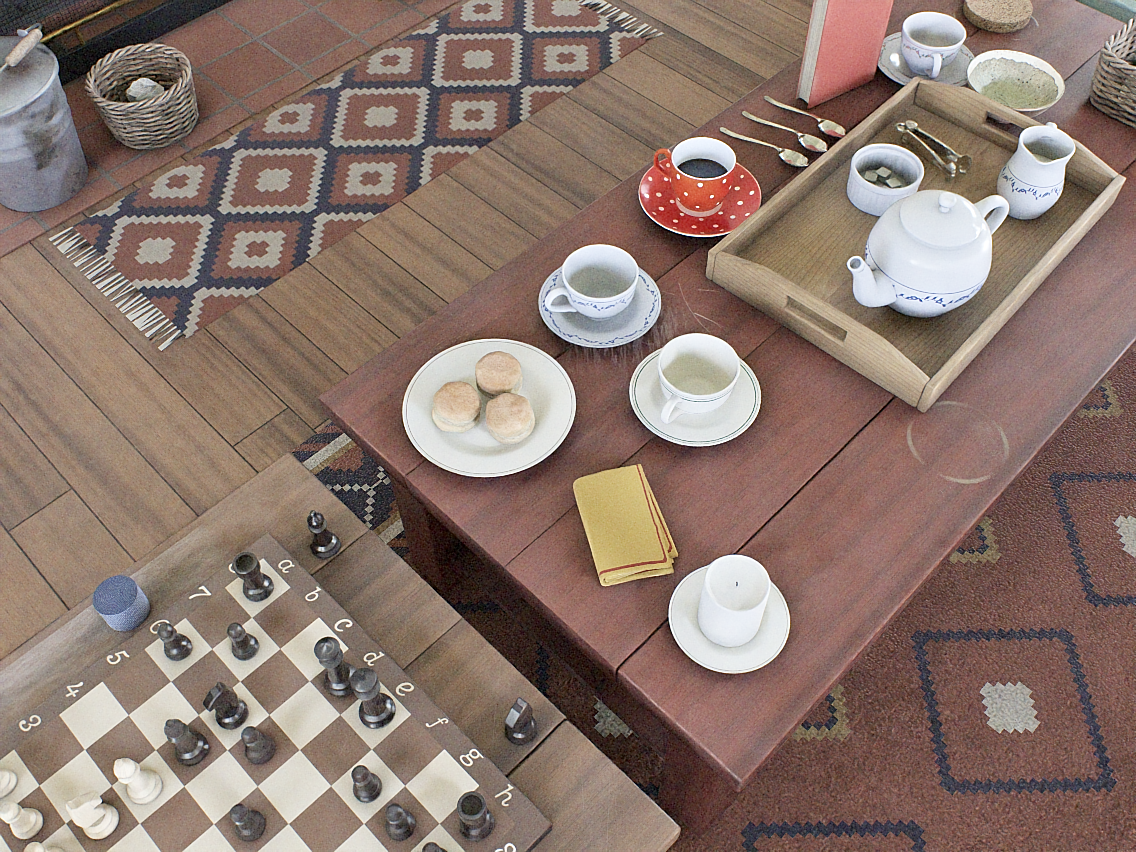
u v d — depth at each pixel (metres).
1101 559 1.515
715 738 0.968
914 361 1.213
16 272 1.883
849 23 1.409
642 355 1.234
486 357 1.175
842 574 1.065
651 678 1.003
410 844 0.884
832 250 1.318
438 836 0.888
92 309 1.829
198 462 1.639
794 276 1.292
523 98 2.146
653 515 1.086
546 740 0.952
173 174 2.025
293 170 2.026
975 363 1.221
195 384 1.729
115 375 1.742
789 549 1.082
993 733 1.369
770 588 1.041
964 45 1.548
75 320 1.814
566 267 1.232
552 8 2.330
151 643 0.993
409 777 0.917
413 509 1.345
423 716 0.949
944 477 1.131
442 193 1.989
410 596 1.036
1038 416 1.176
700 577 1.049
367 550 1.067
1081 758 1.348
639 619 1.039
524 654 1.442
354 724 0.945
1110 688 1.402
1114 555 1.519
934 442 1.157
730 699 0.990
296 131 2.094
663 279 1.304
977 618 1.464
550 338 1.251
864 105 1.497
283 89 2.172
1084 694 1.398
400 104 2.139
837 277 1.291
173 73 2.111
